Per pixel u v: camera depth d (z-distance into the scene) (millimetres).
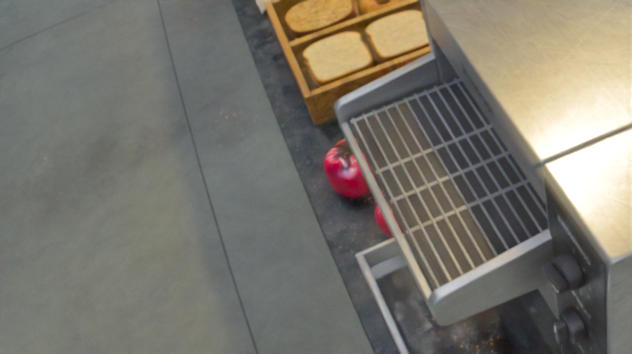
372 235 1170
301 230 2305
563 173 680
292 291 2173
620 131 714
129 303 2139
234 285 2184
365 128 892
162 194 2392
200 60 2789
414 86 922
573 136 707
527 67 763
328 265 2229
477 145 876
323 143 1286
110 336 2070
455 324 1043
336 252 1151
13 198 2383
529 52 777
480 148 873
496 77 755
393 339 1062
